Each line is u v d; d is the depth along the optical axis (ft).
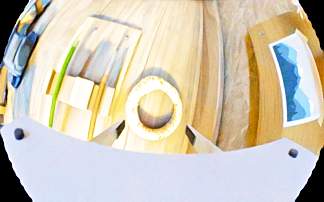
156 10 0.877
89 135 0.446
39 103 0.436
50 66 0.492
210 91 0.793
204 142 0.280
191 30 1.015
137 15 0.794
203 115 0.792
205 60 0.934
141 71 0.765
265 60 0.421
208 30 0.984
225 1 0.861
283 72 0.311
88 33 0.590
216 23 0.879
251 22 0.561
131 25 0.766
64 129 0.487
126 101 0.680
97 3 0.650
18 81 0.279
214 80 0.781
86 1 0.601
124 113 0.692
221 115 0.720
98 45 0.620
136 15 0.791
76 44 0.423
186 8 1.052
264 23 0.399
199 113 0.837
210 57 0.880
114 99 0.640
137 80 0.748
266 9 0.387
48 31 0.453
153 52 0.818
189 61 0.945
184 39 0.957
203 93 0.858
